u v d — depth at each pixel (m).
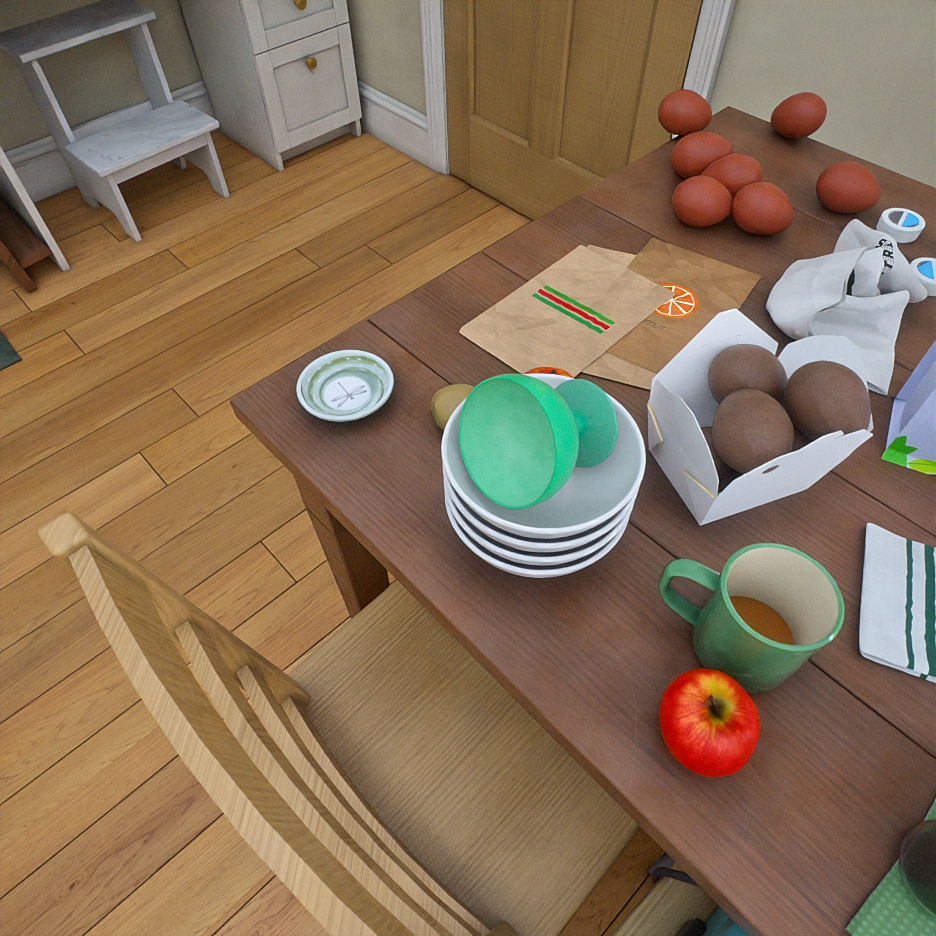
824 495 0.617
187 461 1.599
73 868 1.099
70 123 2.219
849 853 0.446
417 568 0.576
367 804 0.720
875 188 0.844
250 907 1.065
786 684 0.513
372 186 2.304
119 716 1.245
